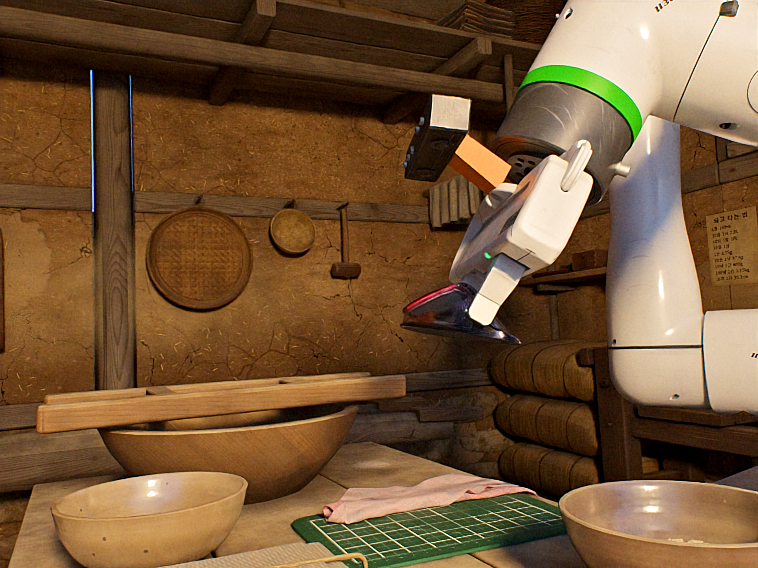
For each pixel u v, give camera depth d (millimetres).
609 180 499
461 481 827
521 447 3131
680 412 2214
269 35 2392
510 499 727
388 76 2492
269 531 660
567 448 2791
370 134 3196
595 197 512
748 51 462
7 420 2417
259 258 2897
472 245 551
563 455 2851
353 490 810
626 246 881
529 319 3512
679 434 2260
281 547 390
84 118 2639
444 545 582
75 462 2073
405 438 2427
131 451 732
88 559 501
